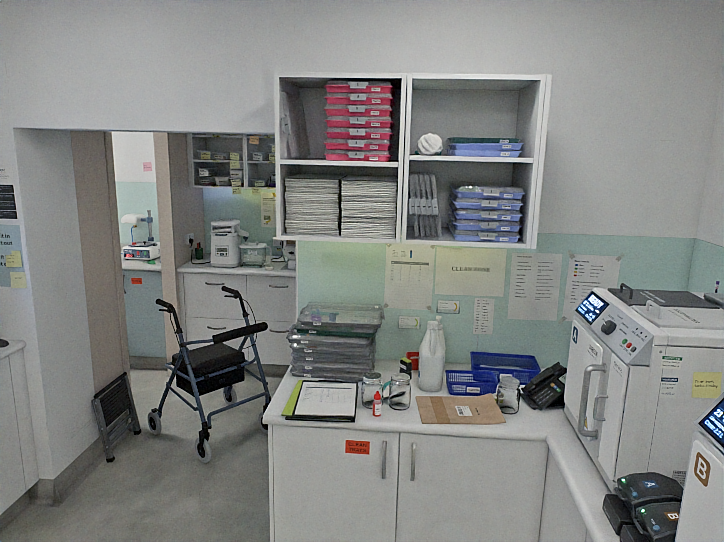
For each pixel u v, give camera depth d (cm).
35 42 231.8
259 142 454.2
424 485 196.9
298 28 221.4
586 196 226.0
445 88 215.3
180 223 424.4
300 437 197.0
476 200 223.6
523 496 194.5
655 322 148.7
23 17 229.9
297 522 204.9
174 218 413.0
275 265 436.8
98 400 311.6
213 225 419.1
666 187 222.5
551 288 234.8
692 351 140.3
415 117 224.1
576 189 225.7
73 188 286.4
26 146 249.9
